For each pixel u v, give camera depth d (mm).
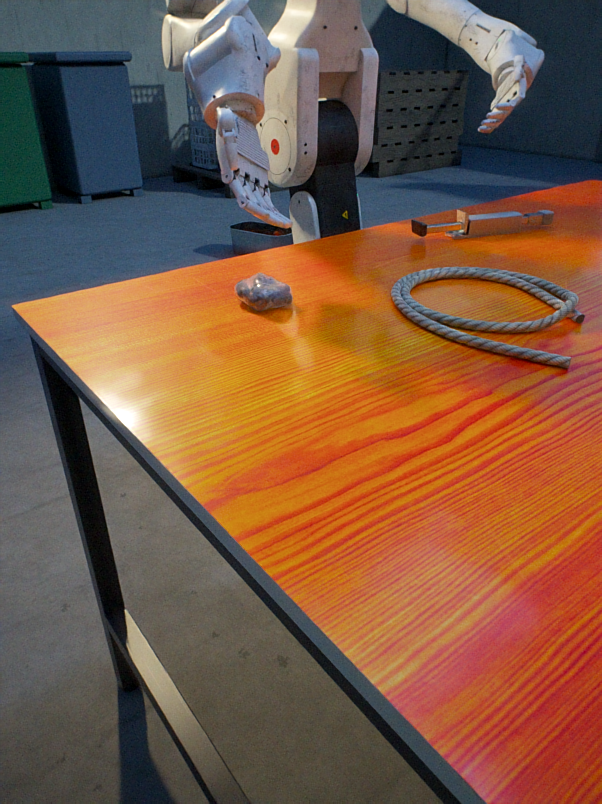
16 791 944
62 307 732
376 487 423
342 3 1061
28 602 1271
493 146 7260
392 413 510
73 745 1006
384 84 5230
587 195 1284
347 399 532
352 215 1254
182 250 3566
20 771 970
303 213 1228
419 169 5904
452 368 583
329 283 802
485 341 611
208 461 452
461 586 344
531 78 1217
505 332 657
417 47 7056
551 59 6404
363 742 1007
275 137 1172
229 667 1132
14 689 1096
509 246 949
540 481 428
